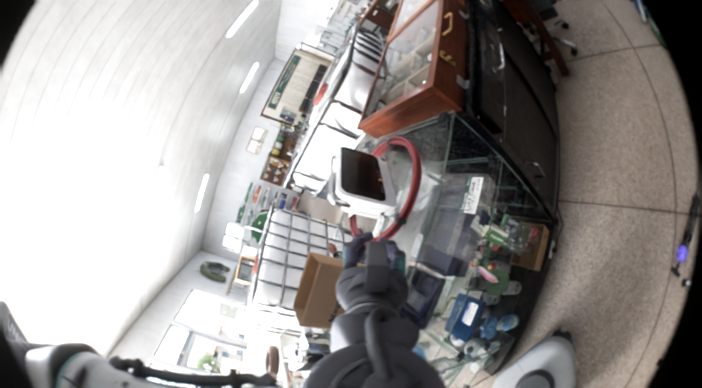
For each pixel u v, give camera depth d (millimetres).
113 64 876
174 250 4316
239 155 7553
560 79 657
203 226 6902
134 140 1792
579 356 269
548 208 560
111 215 1612
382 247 137
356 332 87
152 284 3107
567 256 559
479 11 353
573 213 580
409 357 68
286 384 1326
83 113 753
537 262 590
